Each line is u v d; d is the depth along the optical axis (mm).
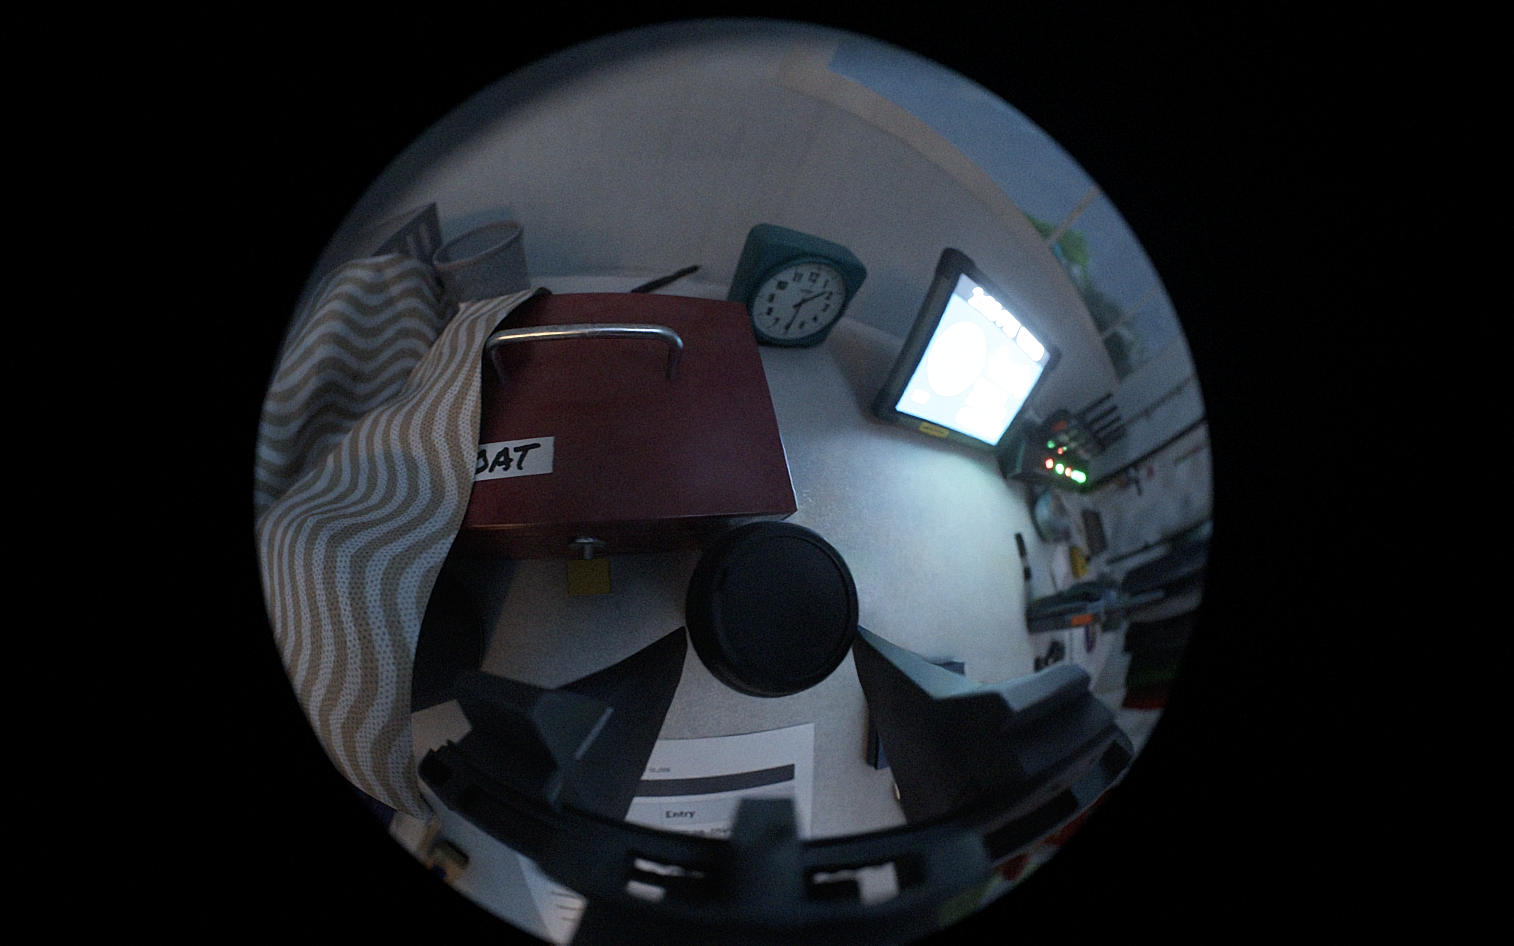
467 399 100
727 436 145
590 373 137
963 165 172
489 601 150
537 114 109
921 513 273
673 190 255
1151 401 529
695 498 129
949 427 301
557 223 260
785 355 300
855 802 155
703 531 150
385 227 92
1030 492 383
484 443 110
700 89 129
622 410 135
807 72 104
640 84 112
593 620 167
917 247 323
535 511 108
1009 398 276
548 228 263
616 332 114
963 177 190
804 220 304
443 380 99
